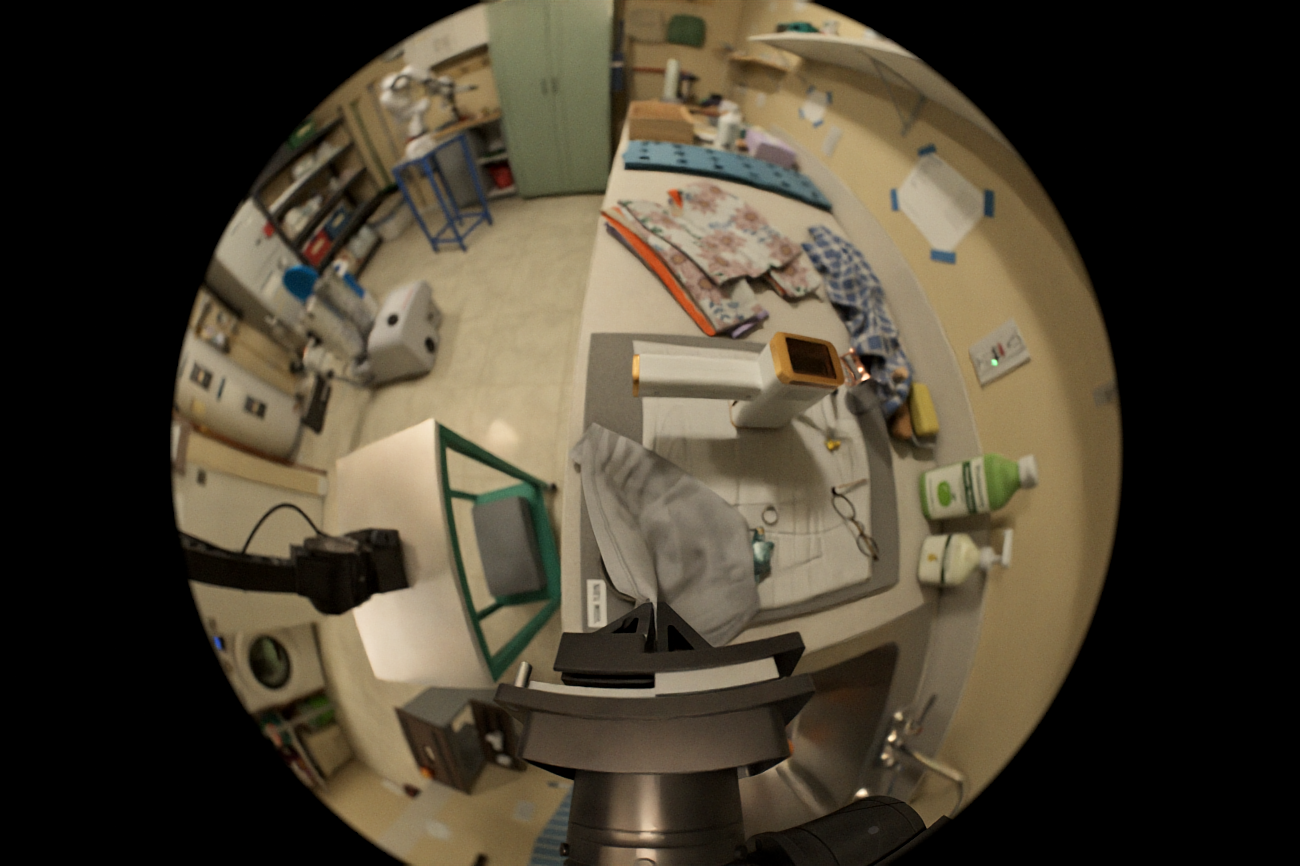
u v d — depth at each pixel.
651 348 0.327
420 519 0.345
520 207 1.684
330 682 0.680
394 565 0.302
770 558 0.263
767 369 0.218
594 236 1.588
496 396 1.267
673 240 0.340
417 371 1.226
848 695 0.323
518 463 1.199
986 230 0.125
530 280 1.459
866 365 0.355
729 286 0.343
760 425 0.300
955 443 0.296
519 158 1.256
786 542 0.282
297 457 1.060
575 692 0.075
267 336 0.722
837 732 0.301
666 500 0.281
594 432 0.261
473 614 0.344
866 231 0.416
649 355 0.230
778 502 0.293
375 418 1.191
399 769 0.573
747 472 0.298
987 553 0.174
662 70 0.760
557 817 0.395
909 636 0.262
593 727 0.059
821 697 0.390
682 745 0.052
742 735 0.052
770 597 0.266
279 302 0.623
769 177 0.488
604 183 1.602
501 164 1.451
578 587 0.271
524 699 0.065
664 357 0.229
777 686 0.062
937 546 0.267
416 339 1.083
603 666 0.078
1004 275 0.131
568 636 0.091
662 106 0.569
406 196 0.941
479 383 1.280
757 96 0.596
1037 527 0.119
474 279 1.454
